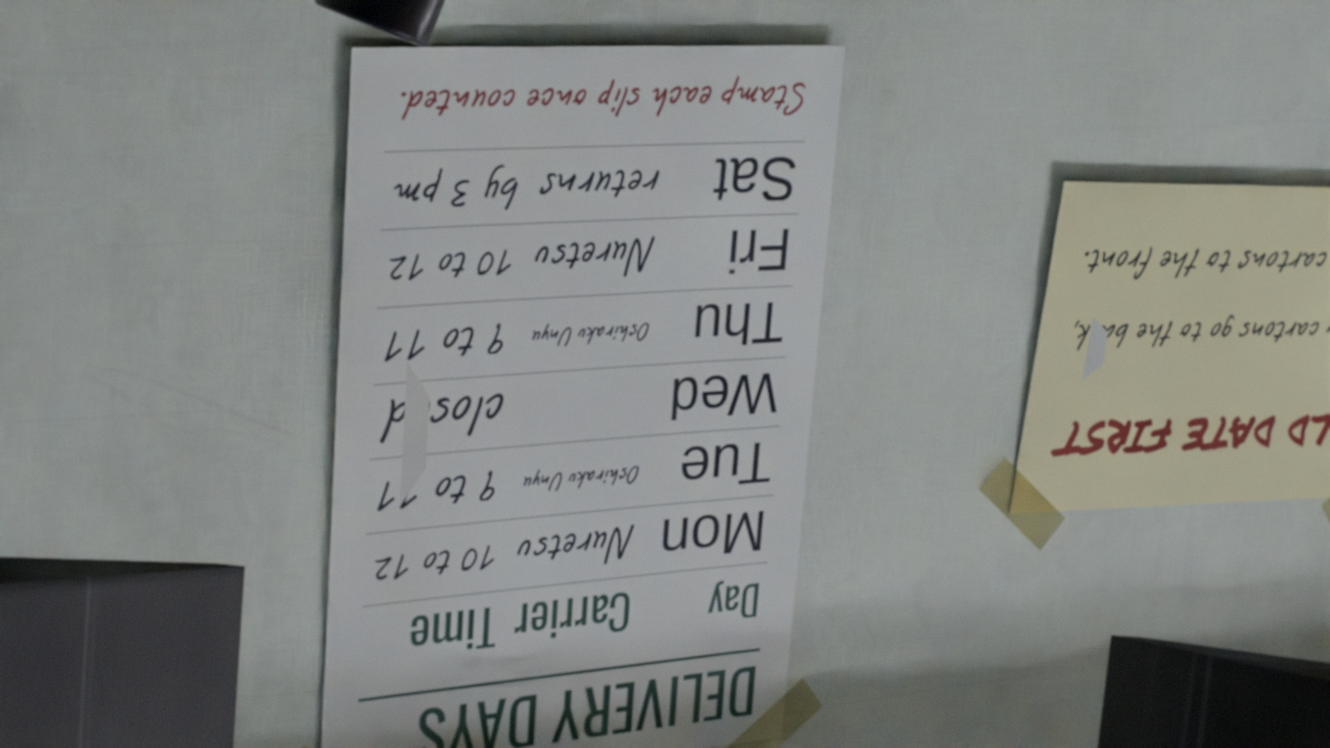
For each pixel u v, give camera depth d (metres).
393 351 0.710
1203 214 0.828
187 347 0.685
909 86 0.769
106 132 0.660
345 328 0.701
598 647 0.766
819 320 0.771
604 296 0.737
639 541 0.763
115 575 0.114
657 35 0.726
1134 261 0.821
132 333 0.677
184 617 0.126
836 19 0.752
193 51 0.666
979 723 0.842
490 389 0.727
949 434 0.807
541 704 0.761
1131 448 0.841
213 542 0.702
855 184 0.769
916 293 0.788
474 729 0.753
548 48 0.707
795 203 0.756
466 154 0.705
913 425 0.800
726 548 0.777
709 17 0.732
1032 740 0.854
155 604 0.121
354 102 0.685
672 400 0.756
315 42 0.680
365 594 0.725
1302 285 0.857
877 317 0.784
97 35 0.653
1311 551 0.891
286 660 0.721
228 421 0.695
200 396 0.690
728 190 0.746
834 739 0.816
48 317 0.665
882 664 0.817
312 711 0.728
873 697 0.819
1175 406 0.845
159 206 0.672
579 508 0.751
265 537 0.709
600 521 0.755
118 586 0.114
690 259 0.747
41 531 0.679
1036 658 0.846
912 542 0.811
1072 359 0.820
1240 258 0.841
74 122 0.656
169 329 0.681
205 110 0.671
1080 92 0.798
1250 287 0.847
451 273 0.712
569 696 0.765
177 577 0.124
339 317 0.703
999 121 0.787
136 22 0.657
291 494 0.709
